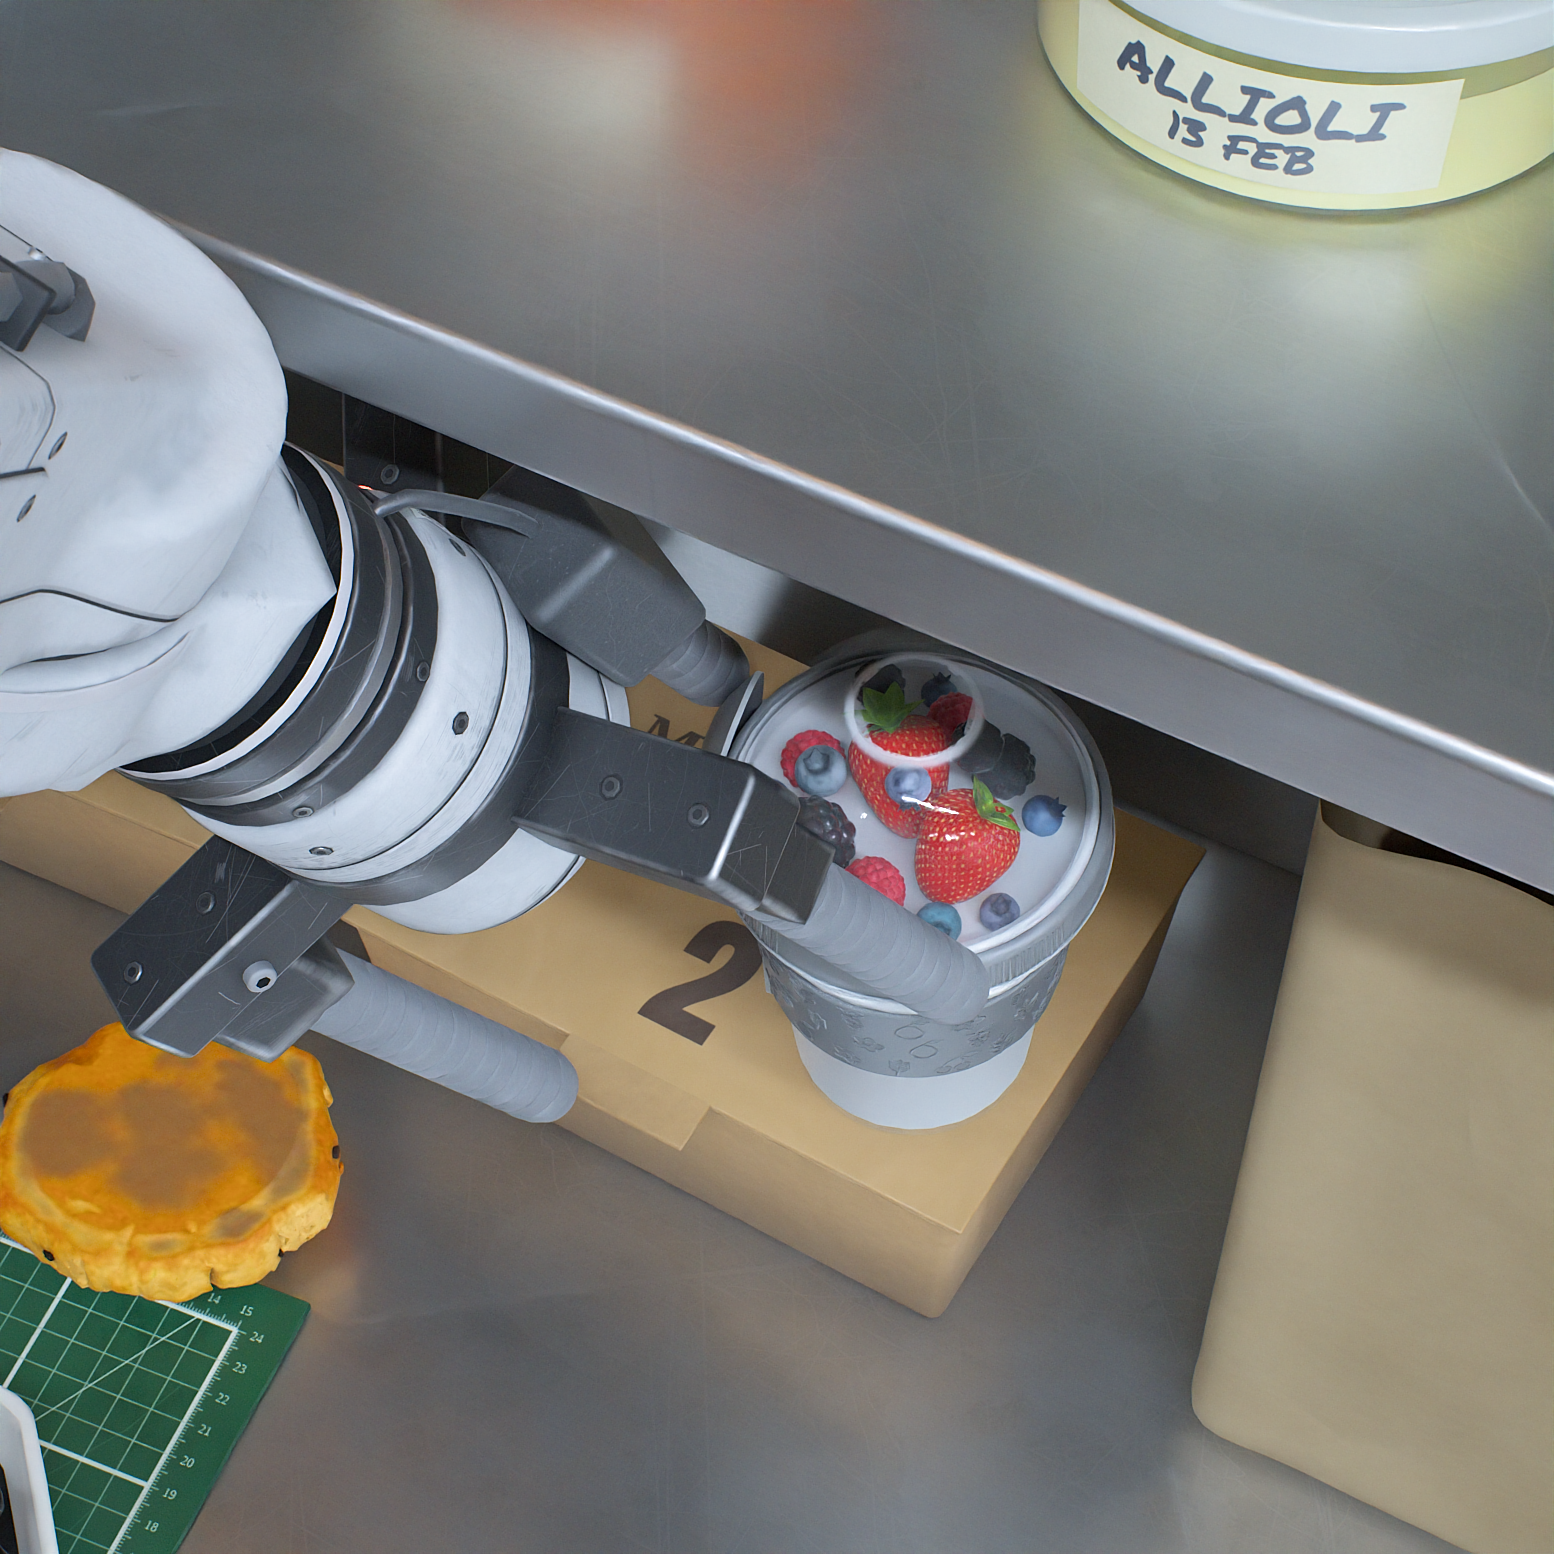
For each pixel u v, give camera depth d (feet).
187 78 1.839
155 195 1.781
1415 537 1.629
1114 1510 2.829
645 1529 2.819
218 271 1.699
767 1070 2.840
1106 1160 3.043
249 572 1.721
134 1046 3.027
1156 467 1.658
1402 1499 2.779
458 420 1.759
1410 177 1.741
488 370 1.713
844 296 1.732
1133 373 1.698
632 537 1.965
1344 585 1.610
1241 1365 2.743
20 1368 2.898
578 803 1.904
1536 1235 2.389
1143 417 1.679
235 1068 3.008
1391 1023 2.293
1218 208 1.774
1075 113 1.821
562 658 1.952
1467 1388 2.596
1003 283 1.738
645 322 1.720
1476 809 1.572
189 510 1.568
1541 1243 2.393
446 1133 3.061
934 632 1.685
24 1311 2.933
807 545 1.685
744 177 1.789
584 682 1.975
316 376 1.795
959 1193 2.765
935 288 1.736
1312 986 2.302
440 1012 2.213
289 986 2.075
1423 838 1.609
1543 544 1.626
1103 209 1.773
